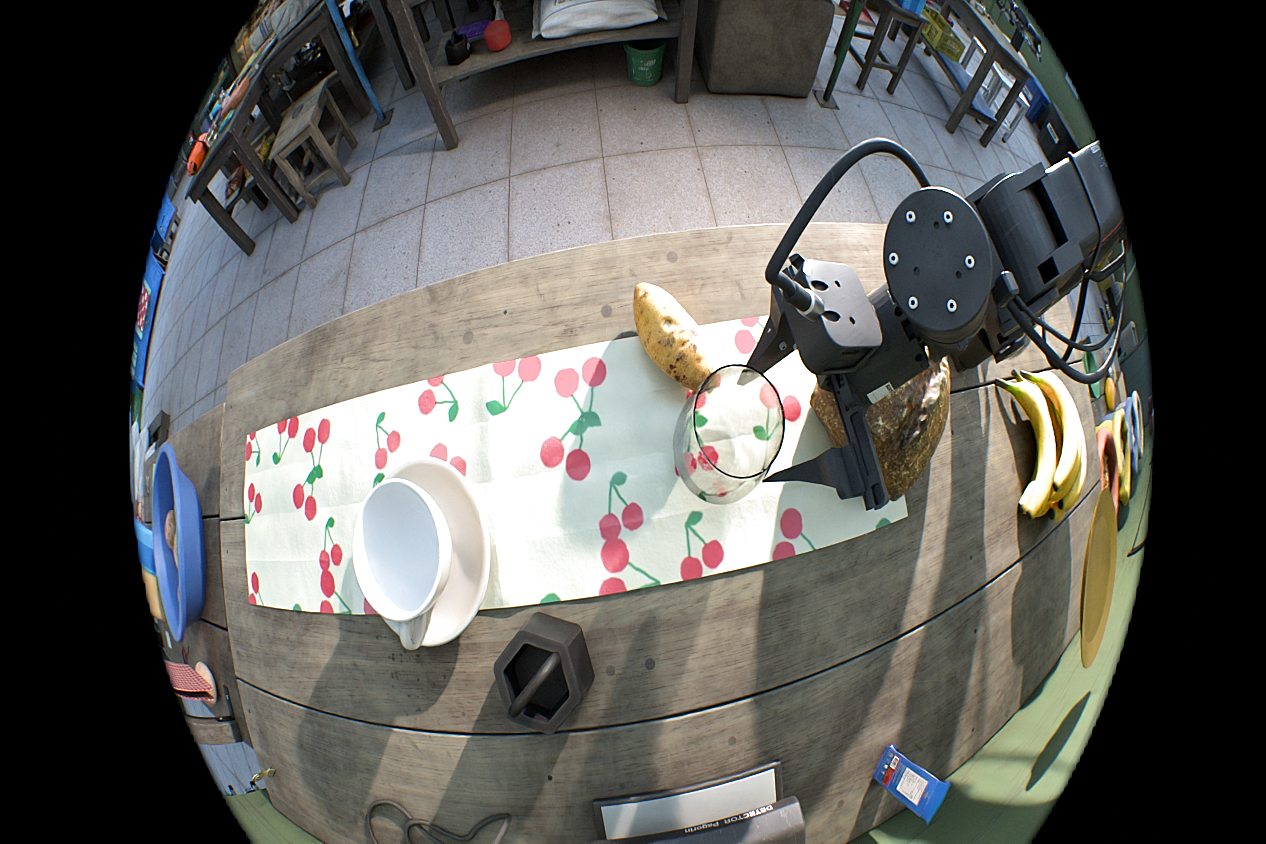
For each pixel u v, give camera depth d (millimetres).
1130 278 951
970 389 414
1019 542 369
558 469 386
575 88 1603
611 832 304
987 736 316
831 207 1477
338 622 349
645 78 1558
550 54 1671
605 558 370
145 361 1393
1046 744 198
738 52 1382
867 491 253
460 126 1566
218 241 1542
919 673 344
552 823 315
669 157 1508
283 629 340
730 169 1500
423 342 414
